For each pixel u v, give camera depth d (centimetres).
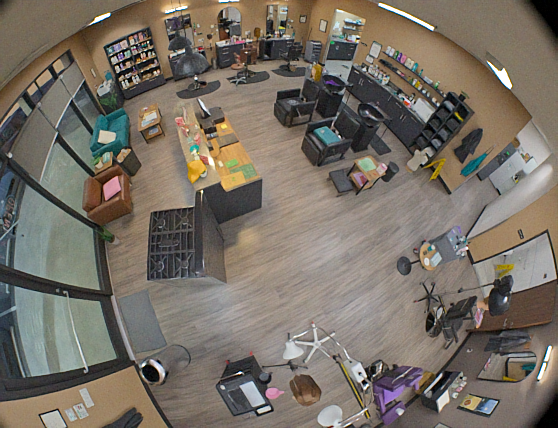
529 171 217.9
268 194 316.2
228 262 269.7
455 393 106.7
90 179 237.3
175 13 297.6
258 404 129.3
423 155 305.6
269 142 364.3
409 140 362.8
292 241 285.4
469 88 181.7
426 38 197.1
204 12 329.9
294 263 272.1
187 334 224.8
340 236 290.6
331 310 245.1
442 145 285.0
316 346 213.0
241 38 452.9
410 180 345.7
